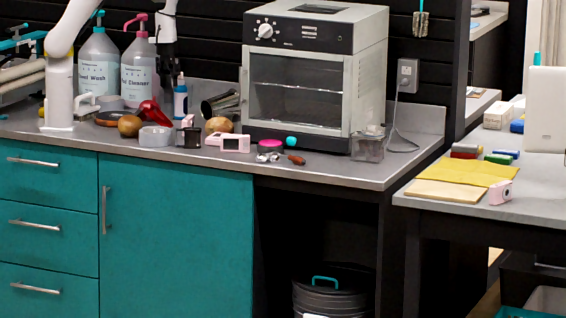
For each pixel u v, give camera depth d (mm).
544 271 5699
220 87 5337
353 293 4735
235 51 5297
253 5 5227
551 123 4438
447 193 4397
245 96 4836
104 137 4929
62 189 4978
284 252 4984
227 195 4718
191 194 4773
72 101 5001
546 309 5195
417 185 4472
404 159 4724
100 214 4937
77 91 5574
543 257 5778
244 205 4700
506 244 4335
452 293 5238
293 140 4766
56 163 4937
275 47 4753
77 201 4964
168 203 4817
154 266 4894
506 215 4277
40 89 5367
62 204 4992
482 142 5021
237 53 5296
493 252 6586
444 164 4731
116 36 5488
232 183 4701
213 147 4828
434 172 4638
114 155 4862
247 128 4860
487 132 5154
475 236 4370
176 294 4883
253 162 4661
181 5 5346
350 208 5225
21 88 5252
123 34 5474
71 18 4884
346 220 5242
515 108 5506
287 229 4985
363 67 4767
